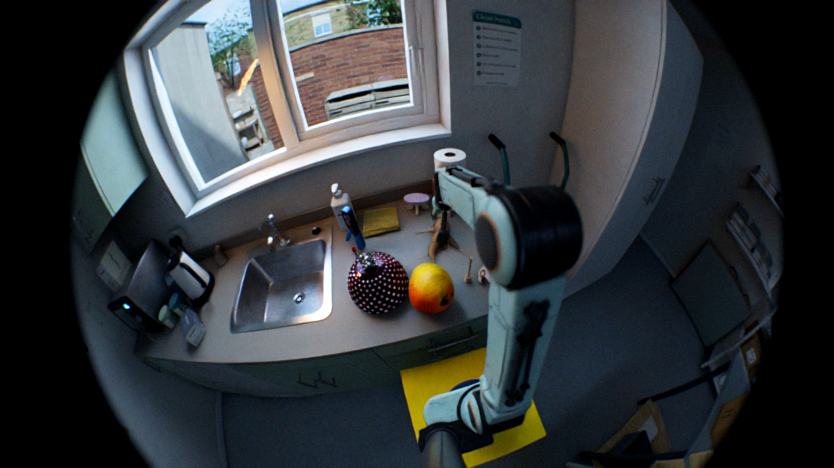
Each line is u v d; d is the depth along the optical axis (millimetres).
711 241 800
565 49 591
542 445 786
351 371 735
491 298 183
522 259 115
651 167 604
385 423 993
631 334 1135
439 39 591
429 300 512
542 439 815
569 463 623
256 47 423
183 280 505
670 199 1300
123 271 309
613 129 602
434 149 839
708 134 607
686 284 1076
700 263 902
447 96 716
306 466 717
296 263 852
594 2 327
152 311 414
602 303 1382
